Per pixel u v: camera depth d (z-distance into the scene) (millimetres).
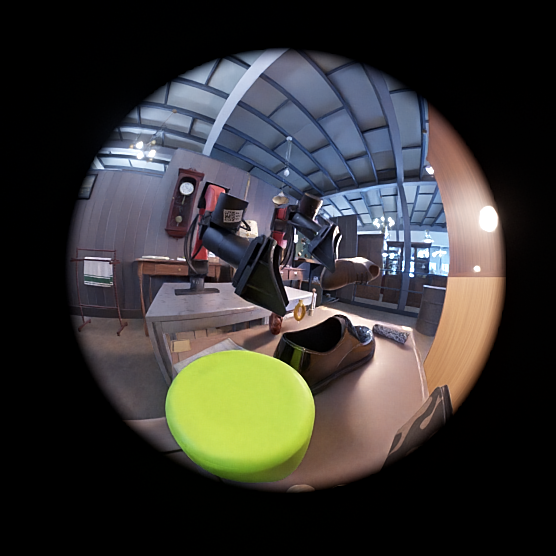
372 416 72
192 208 1167
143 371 351
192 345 195
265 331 322
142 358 439
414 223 3672
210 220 199
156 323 193
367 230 5533
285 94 700
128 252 751
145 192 769
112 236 558
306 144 1801
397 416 56
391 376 134
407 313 1861
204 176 1275
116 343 364
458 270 330
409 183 1720
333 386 143
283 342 136
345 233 3059
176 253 1213
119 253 659
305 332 183
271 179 3190
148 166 1524
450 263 433
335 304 2855
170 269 890
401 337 233
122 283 705
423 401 54
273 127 1353
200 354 171
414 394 75
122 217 619
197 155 1101
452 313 337
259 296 192
